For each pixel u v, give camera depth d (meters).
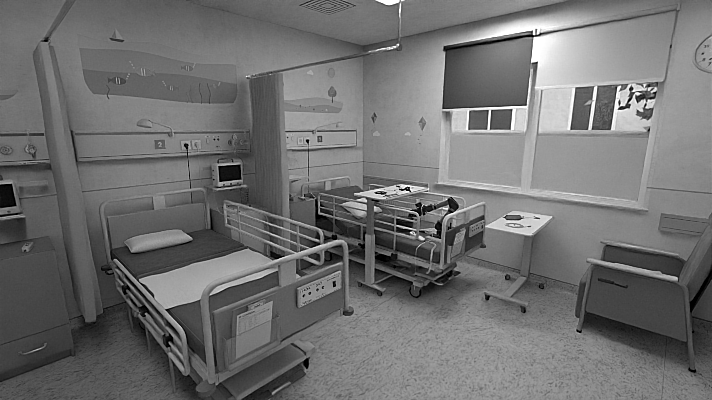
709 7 2.527
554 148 3.489
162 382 2.261
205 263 2.501
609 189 3.222
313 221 4.014
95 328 2.870
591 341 2.687
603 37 2.965
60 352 2.477
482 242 3.596
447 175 4.364
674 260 2.802
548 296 3.402
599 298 2.670
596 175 3.277
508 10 3.374
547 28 3.207
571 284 3.435
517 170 3.771
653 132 2.929
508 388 2.205
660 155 2.835
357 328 2.865
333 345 2.642
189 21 3.156
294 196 4.128
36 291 2.298
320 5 3.204
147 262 2.524
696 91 2.637
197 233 3.216
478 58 3.731
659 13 2.705
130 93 2.903
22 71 2.419
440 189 4.313
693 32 2.602
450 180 4.325
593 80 3.055
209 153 3.394
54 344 2.409
